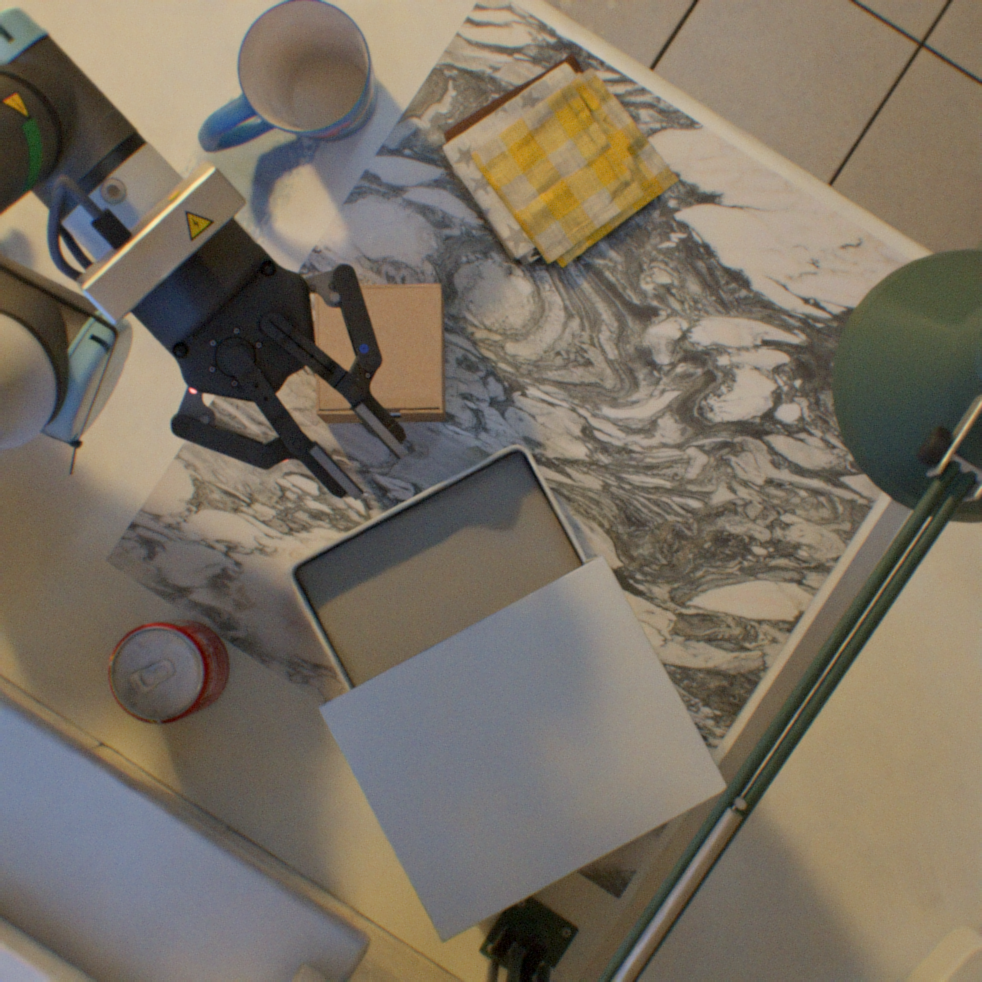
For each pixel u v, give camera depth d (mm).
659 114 1496
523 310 1489
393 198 1493
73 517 1483
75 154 1060
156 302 1078
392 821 1215
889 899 1470
